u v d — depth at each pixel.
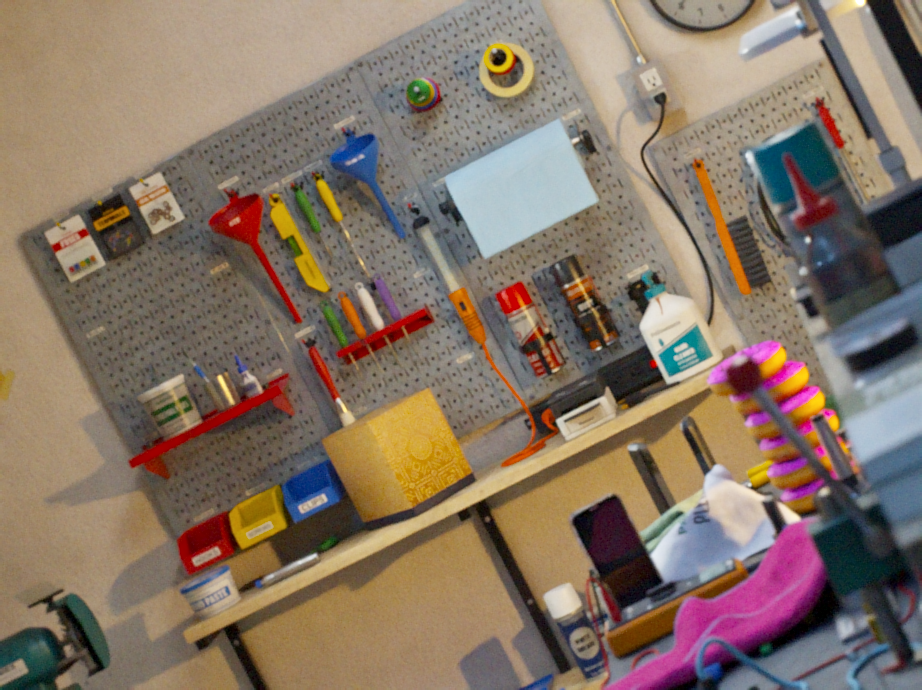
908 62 2.969
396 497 5.314
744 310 5.463
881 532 1.909
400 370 5.538
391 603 5.613
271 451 5.581
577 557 5.567
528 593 5.558
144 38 5.530
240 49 5.515
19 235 5.598
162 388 5.443
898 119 5.413
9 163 5.583
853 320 1.943
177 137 5.546
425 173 5.490
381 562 5.605
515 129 5.464
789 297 5.452
